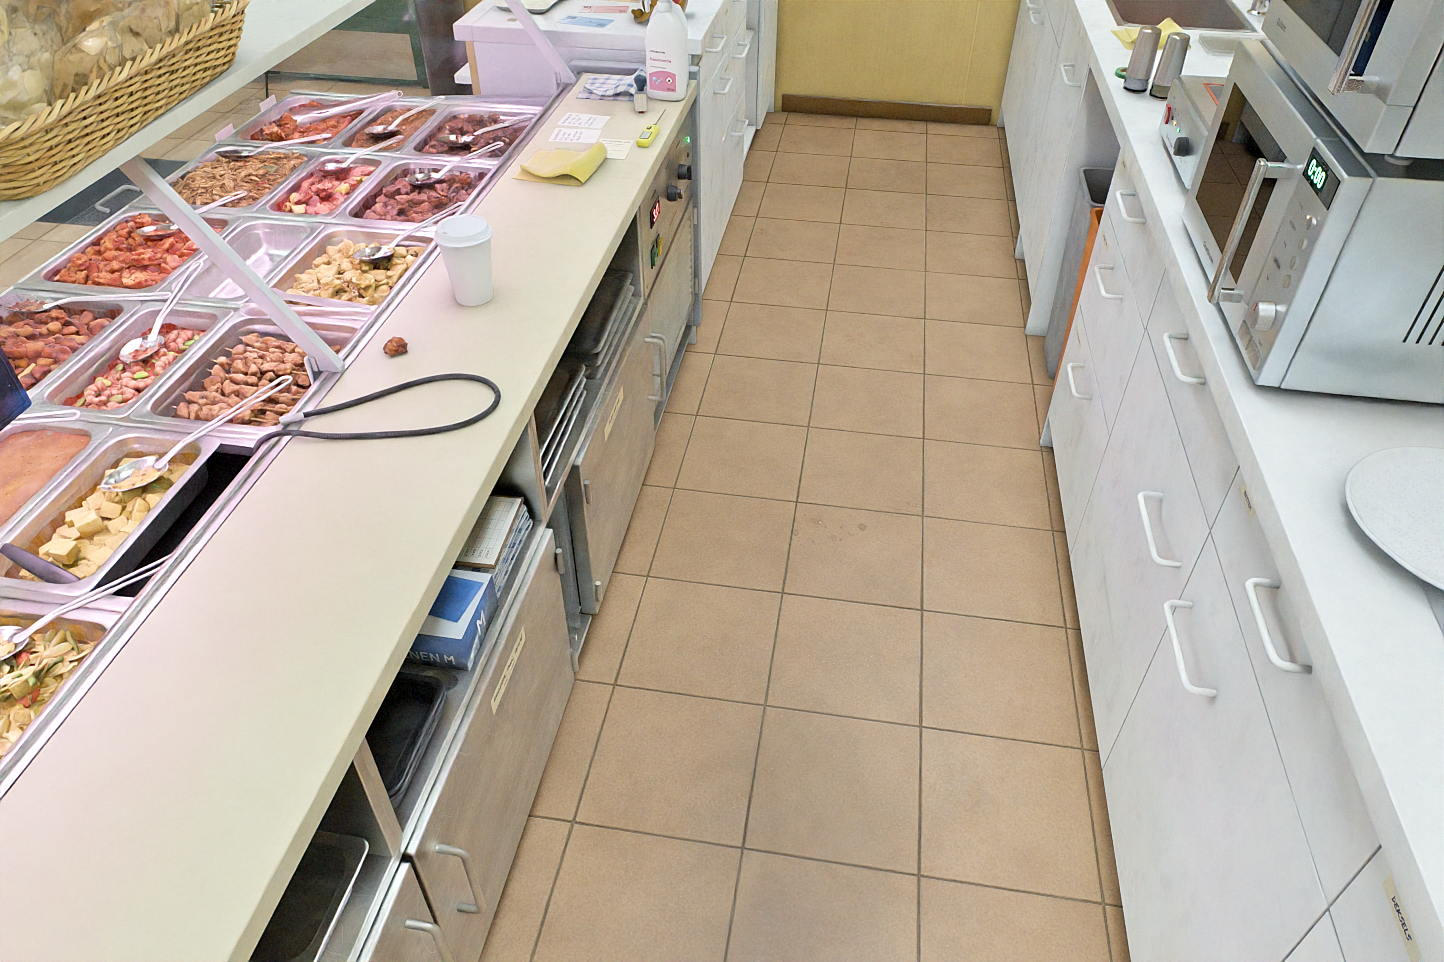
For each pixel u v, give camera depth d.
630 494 2.240
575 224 1.843
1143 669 1.612
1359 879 0.929
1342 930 0.948
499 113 2.514
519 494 1.601
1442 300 1.178
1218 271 1.347
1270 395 1.303
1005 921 1.672
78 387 1.617
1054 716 1.992
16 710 1.122
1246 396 1.301
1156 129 2.013
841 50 4.322
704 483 2.533
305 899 1.138
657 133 2.173
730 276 3.357
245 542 1.191
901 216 3.717
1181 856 1.366
